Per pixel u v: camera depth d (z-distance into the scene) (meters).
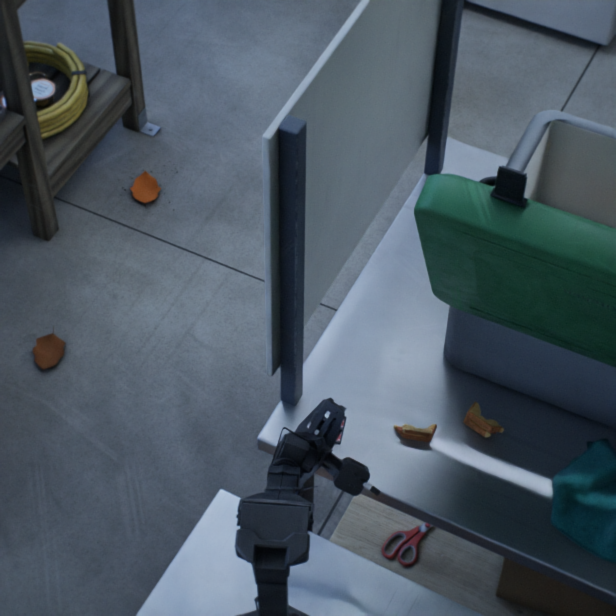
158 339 3.714
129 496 3.435
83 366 3.660
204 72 4.308
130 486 3.452
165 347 3.699
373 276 2.735
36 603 3.270
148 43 4.380
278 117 2.055
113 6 3.821
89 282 3.823
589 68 4.335
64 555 3.341
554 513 2.412
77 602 3.271
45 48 3.969
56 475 3.468
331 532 3.383
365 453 2.499
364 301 2.699
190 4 4.488
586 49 4.384
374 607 2.393
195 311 3.769
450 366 2.612
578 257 1.936
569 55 4.368
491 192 1.975
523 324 2.298
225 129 4.168
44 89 3.905
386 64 2.402
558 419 2.546
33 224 3.877
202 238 3.920
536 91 4.275
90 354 3.683
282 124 2.047
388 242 2.787
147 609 2.387
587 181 2.688
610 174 2.651
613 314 2.064
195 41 4.388
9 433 3.538
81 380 3.634
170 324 3.743
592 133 2.600
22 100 3.514
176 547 3.356
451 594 3.088
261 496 2.034
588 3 4.248
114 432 3.542
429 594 2.409
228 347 3.701
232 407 3.590
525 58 4.359
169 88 4.266
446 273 2.219
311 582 2.419
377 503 3.218
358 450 2.502
